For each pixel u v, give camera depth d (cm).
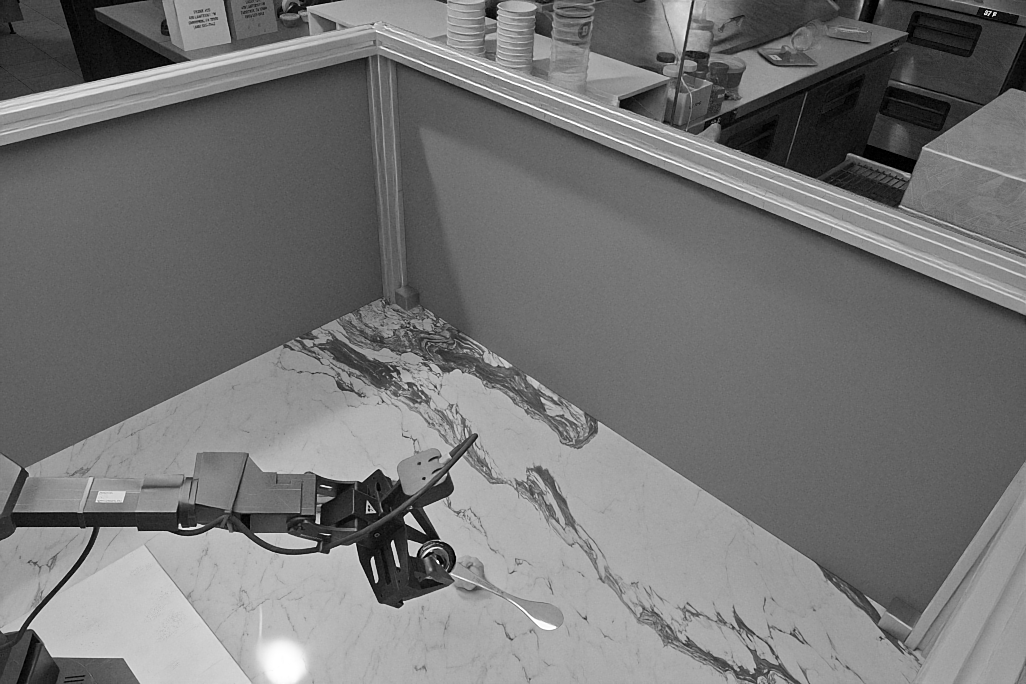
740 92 229.6
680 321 115.8
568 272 128.7
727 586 113.4
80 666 89.2
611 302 124.5
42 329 116.6
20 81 459.8
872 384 97.4
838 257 93.2
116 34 277.2
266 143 129.9
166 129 116.3
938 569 102.3
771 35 272.5
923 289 87.6
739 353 110.4
